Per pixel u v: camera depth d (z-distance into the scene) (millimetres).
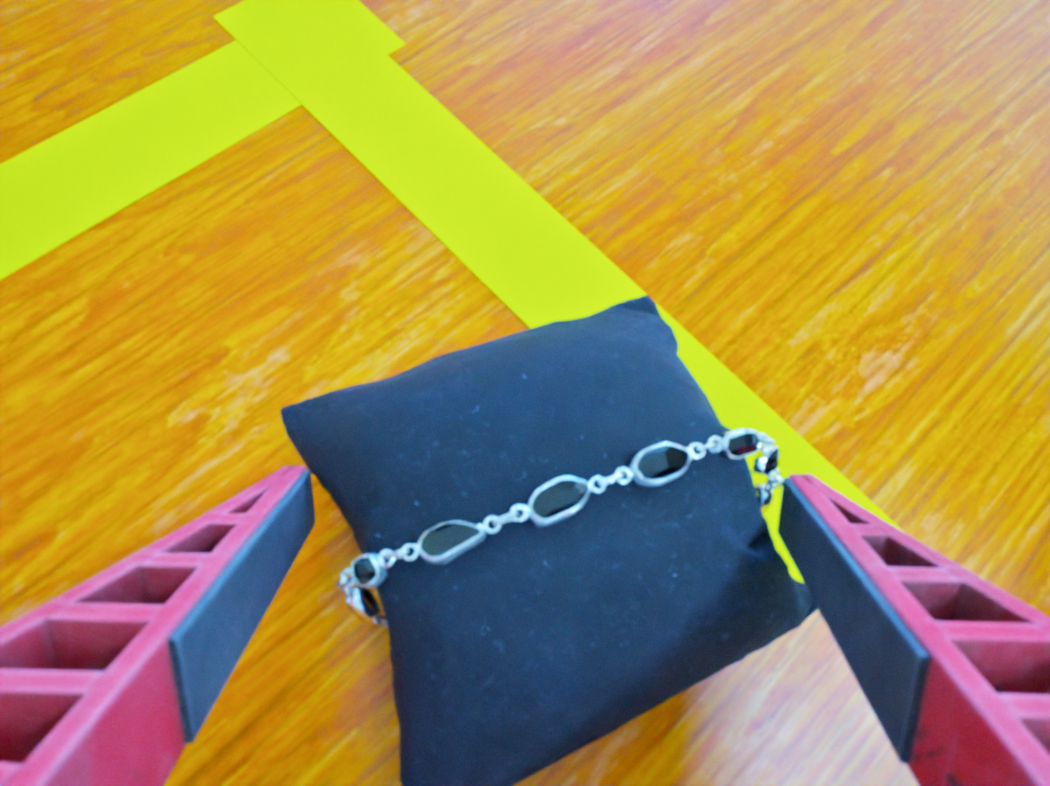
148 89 182
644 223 181
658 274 176
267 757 130
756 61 206
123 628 90
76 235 165
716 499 124
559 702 116
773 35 211
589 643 114
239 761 129
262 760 130
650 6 210
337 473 131
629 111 195
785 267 180
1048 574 157
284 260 168
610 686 118
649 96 197
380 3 200
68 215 166
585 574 114
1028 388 174
